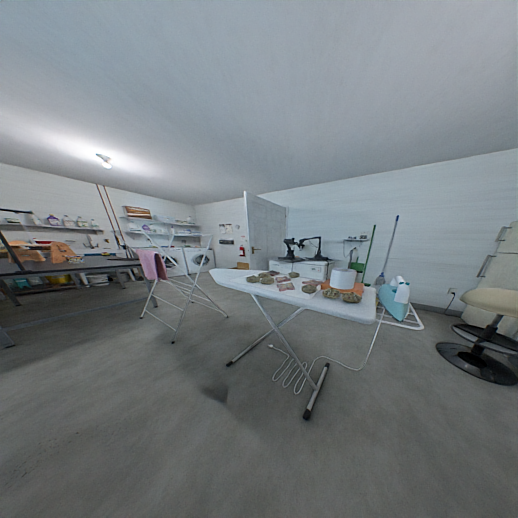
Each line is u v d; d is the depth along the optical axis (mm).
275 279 793
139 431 632
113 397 763
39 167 2003
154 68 794
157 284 2699
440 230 1697
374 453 590
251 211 1960
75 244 2504
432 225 1719
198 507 457
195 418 685
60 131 1298
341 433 650
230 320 1552
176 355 1055
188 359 1024
